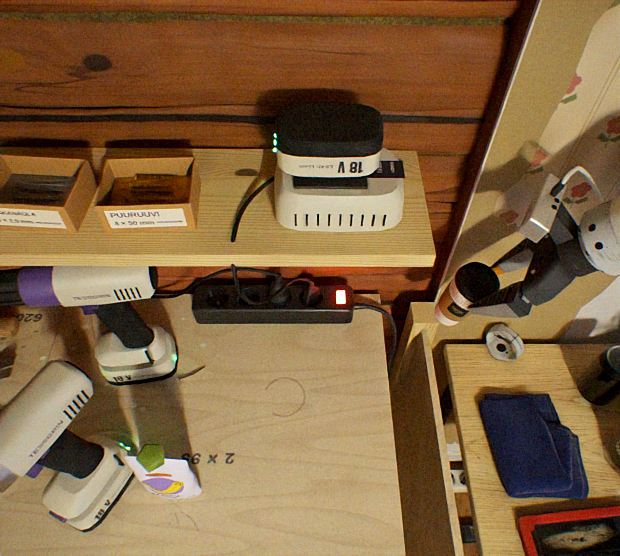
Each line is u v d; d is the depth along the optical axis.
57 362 0.562
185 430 0.786
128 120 0.657
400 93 0.632
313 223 0.588
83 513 0.670
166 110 0.648
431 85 0.624
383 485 0.745
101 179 0.588
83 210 0.605
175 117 0.655
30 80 0.610
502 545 0.795
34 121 0.655
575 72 0.566
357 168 0.548
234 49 0.585
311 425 0.796
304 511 0.722
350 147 0.524
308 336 0.889
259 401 0.817
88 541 0.692
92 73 0.603
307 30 0.575
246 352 0.868
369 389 0.834
